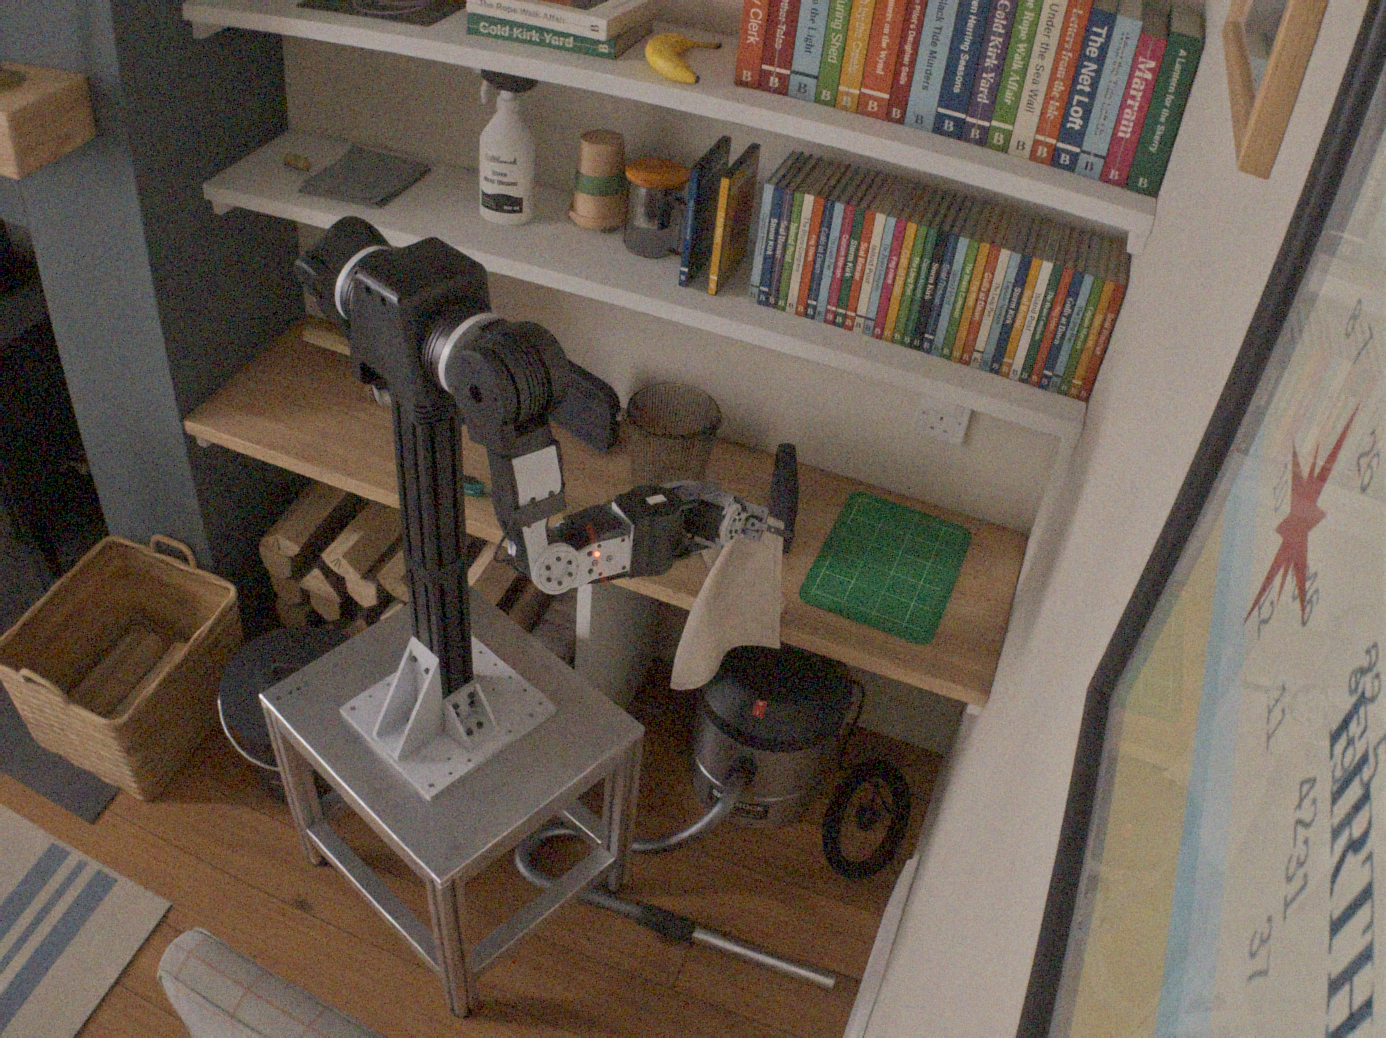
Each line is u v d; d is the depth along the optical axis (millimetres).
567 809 2059
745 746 2076
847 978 2003
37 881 1938
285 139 1991
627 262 1747
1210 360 722
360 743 1715
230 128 1865
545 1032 1875
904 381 1609
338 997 1875
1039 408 1568
